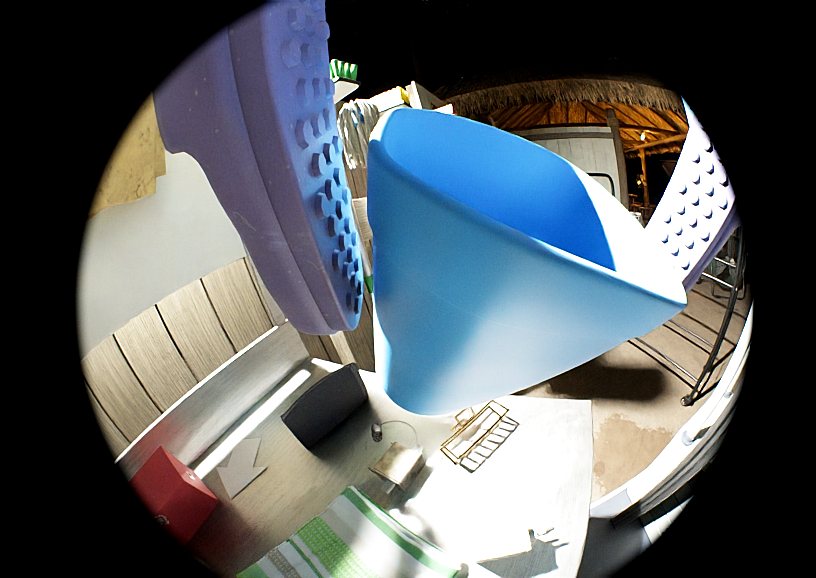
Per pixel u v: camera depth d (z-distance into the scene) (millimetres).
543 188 65
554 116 5664
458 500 210
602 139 2202
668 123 2127
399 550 150
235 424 375
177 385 372
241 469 269
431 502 215
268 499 224
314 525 177
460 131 55
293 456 301
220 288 499
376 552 153
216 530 151
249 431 356
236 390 394
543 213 69
